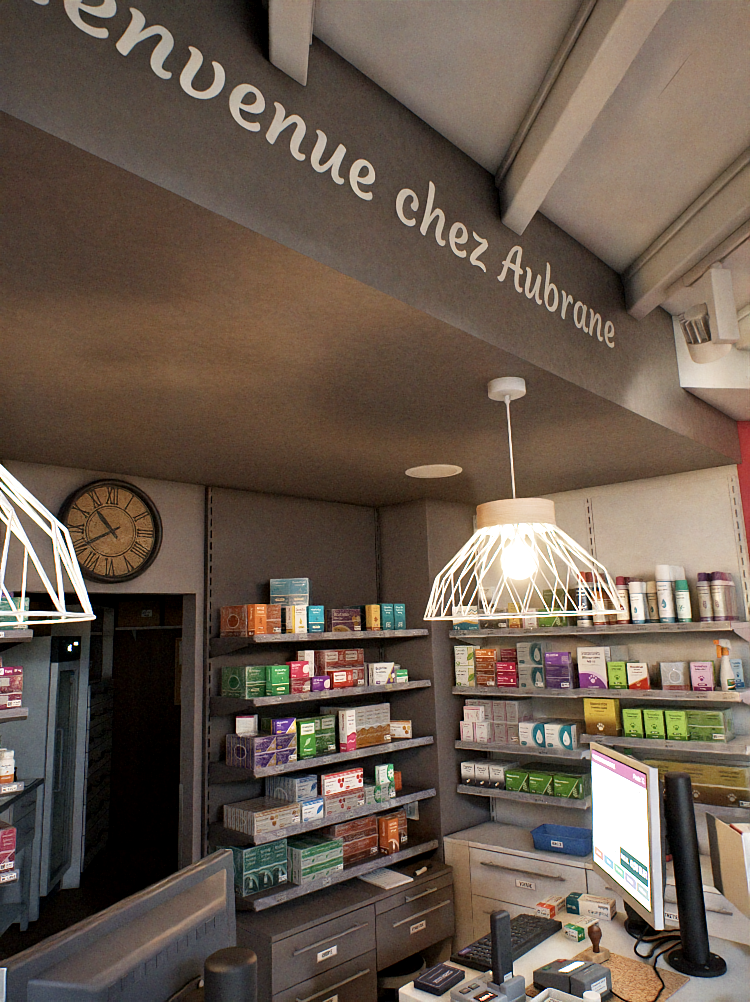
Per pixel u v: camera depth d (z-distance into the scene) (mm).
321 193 1291
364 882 2961
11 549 2483
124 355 1641
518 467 2931
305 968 2534
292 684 2818
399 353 1685
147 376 1777
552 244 1972
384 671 3177
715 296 1904
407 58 1410
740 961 1647
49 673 4908
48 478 2610
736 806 2668
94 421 2125
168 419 2130
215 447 2462
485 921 3046
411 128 1541
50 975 740
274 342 1597
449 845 3204
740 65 1457
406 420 2223
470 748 3249
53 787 4805
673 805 1686
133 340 1561
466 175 1684
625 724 2839
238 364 1719
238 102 1172
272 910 2693
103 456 2530
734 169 1758
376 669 3144
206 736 2853
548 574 3439
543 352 1834
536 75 1465
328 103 1346
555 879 2840
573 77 1360
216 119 1132
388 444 2501
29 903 4565
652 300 2224
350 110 1392
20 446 2365
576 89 1349
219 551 3034
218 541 3039
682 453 2786
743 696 2613
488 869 3067
